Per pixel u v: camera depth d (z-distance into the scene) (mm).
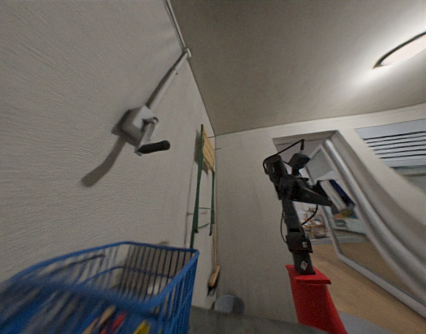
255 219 1100
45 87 139
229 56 866
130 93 304
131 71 309
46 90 139
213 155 1166
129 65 301
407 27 665
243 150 1585
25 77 126
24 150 119
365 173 1026
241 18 638
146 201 325
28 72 129
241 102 1297
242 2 568
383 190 874
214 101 1285
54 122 146
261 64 914
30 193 120
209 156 1003
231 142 1724
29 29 136
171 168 488
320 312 207
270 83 1073
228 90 1158
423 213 738
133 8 317
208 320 129
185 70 808
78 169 173
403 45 725
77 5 184
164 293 73
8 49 122
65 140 158
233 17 635
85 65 188
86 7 196
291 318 655
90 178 191
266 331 112
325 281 230
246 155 1528
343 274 1135
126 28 287
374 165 986
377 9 591
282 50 799
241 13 615
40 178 128
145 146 228
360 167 1078
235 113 1453
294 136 1522
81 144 181
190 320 129
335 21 614
